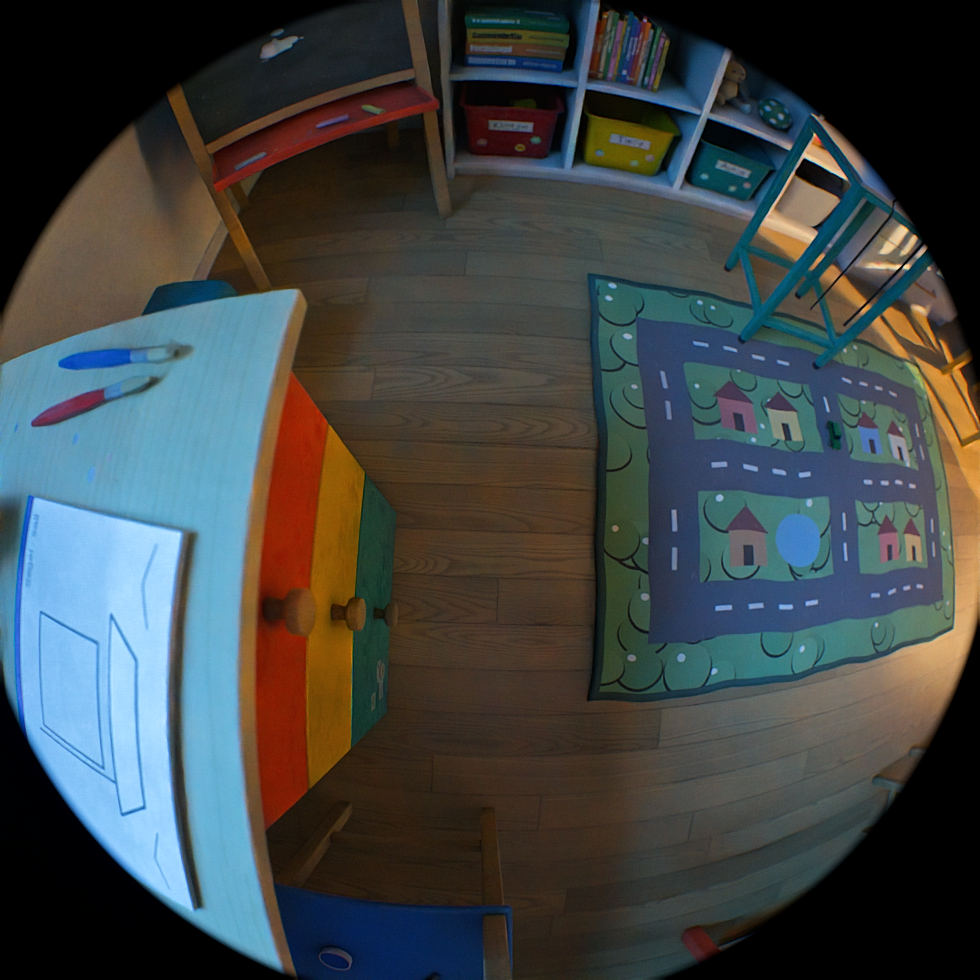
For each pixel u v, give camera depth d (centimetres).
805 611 92.7
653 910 74.1
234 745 21.9
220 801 20.8
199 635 23.5
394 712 88.9
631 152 109.5
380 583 77.6
